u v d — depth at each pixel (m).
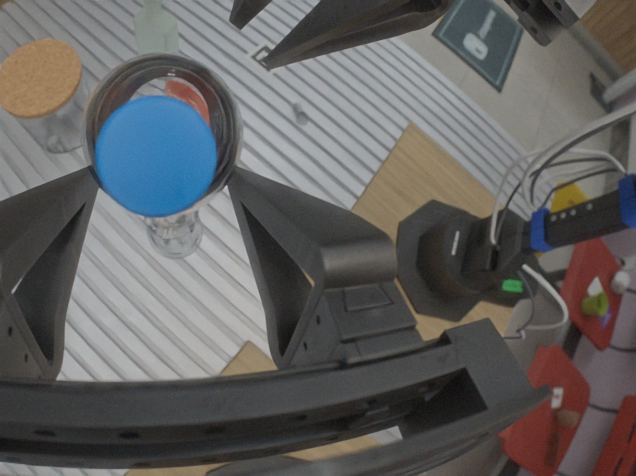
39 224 0.083
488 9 2.225
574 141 0.231
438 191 0.626
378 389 0.059
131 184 0.076
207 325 0.515
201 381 0.061
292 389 0.058
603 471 0.616
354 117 0.678
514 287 0.512
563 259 1.551
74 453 0.061
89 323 0.496
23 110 0.460
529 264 0.531
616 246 1.385
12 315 0.067
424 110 0.705
